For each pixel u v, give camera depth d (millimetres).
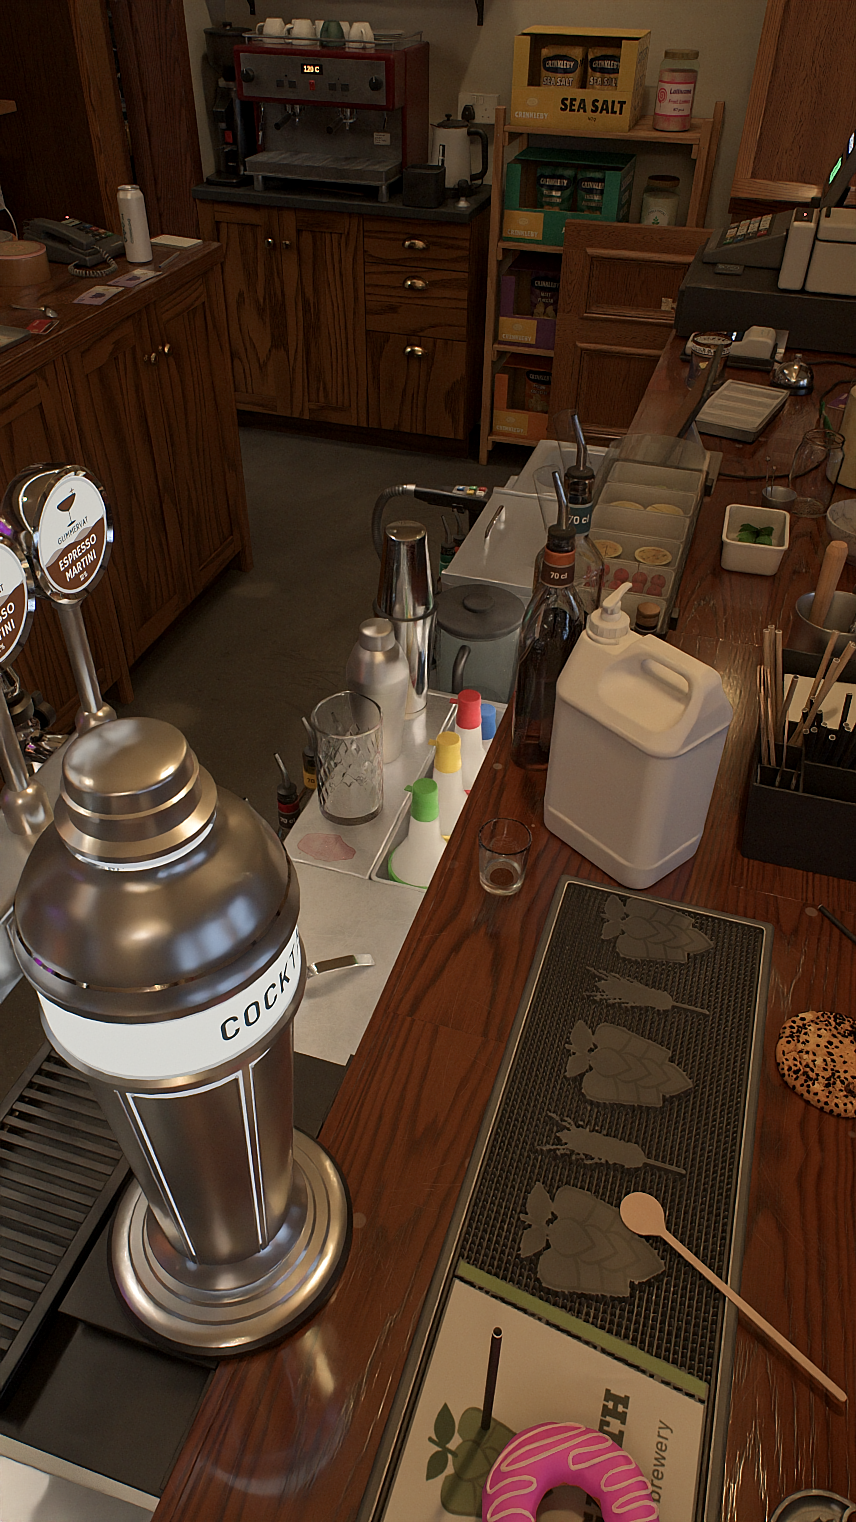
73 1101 871
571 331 3667
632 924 980
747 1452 663
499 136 3483
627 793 965
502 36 3649
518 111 3439
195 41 3723
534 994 924
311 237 3849
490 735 1513
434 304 3852
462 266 3739
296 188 3856
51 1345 731
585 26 3559
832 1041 879
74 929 475
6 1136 823
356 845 1331
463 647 1592
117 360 2592
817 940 983
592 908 1002
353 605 3390
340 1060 1087
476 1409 668
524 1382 680
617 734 938
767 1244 763
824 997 933
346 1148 817
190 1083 523
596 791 999
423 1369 692
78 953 476
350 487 4053
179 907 477
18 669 2453
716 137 3606
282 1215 713
